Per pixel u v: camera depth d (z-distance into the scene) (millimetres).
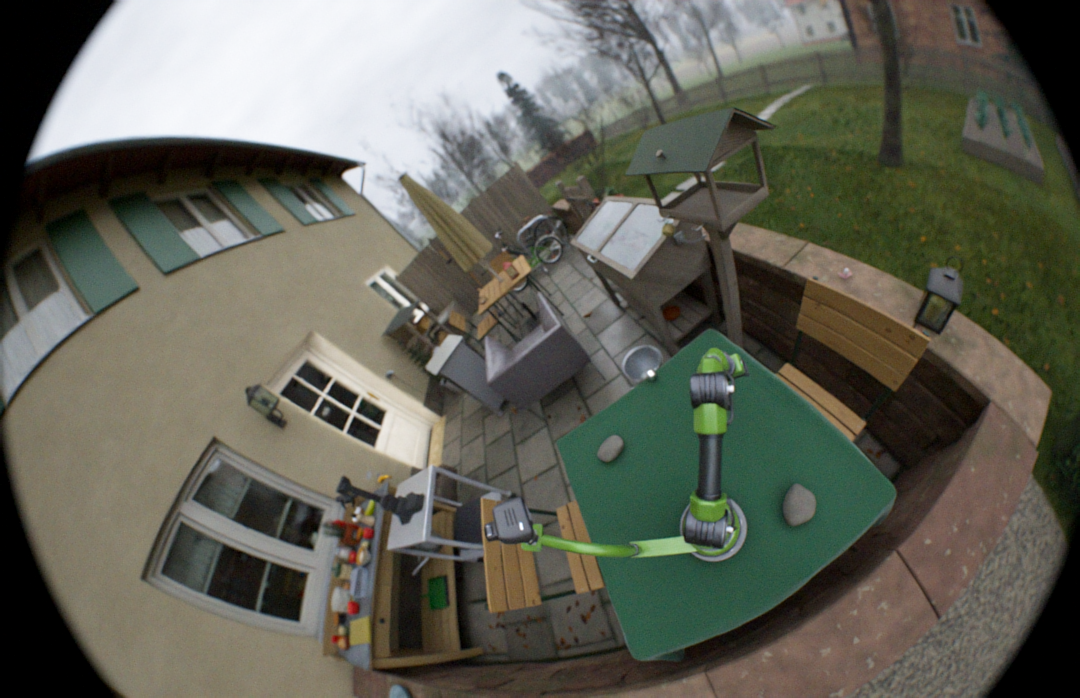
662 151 593
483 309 2727
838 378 800
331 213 3759
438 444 2984
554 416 2112
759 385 642
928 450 329
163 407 553
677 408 788
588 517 725
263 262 1838
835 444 402
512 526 385
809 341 901
